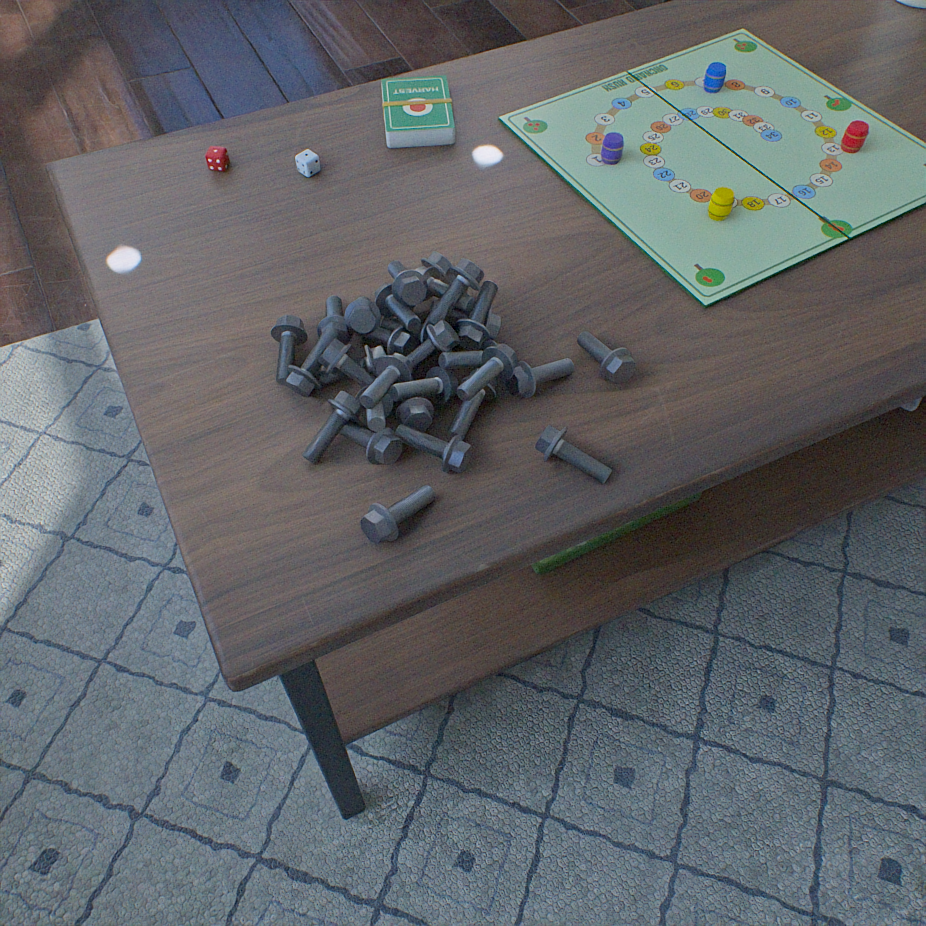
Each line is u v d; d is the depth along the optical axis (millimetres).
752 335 648
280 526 549
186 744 899
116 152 785
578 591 834
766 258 693
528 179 762
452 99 836
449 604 826
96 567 1024
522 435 592
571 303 670
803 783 874
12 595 1003
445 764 885
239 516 554
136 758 891
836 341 643
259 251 706
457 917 803
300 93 1632
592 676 941
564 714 916
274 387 619
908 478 913
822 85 838
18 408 1170
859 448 936
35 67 1677
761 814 857
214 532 546
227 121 815
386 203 743
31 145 1531
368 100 836
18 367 1214
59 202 746
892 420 959
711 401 610
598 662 950
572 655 955
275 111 825
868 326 652
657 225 718
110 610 991
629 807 860
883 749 895
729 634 970
